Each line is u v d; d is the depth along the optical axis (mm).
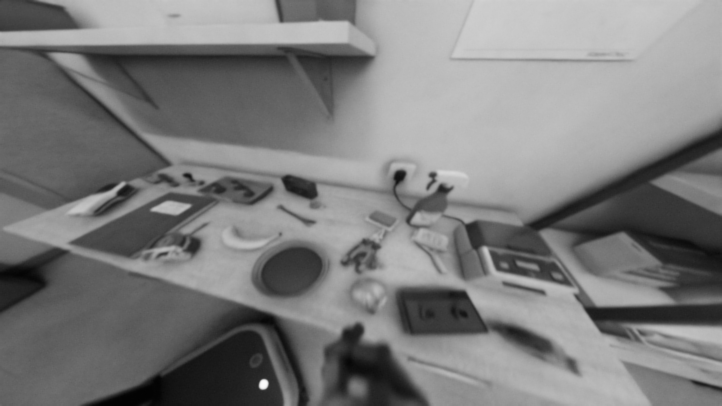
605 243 479
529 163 469
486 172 523
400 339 312
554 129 392
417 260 446
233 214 575
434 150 505
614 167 427
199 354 691
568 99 344
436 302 328
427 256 457
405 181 589
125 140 761
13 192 778
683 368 758
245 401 595
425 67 356
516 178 516
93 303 1032
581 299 444
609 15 256
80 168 671
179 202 591
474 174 539
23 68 523
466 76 353
